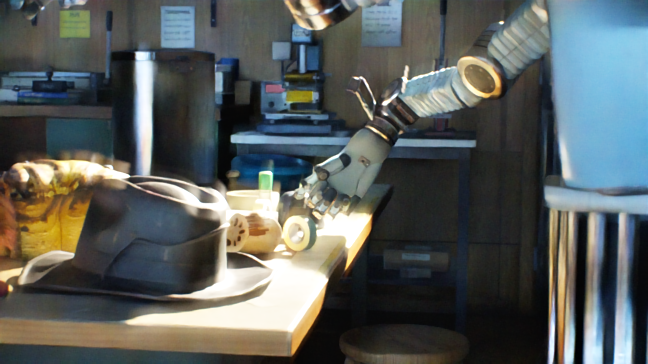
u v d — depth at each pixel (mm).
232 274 1498
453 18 4647
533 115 4628
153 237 1370
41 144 4889
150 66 2545
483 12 4628
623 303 1173
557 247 1214
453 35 4654
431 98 1843
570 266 1190
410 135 4238
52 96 4234
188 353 1288
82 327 1236
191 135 2630
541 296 4467
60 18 4866
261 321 1246
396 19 4674
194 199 1434
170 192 1421
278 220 1953
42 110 4193
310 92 4339
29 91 4343
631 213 1156
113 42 4850
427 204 4739
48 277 1425
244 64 4784
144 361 1296
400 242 4770
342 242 1825
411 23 4672
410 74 4694
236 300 1356
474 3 4630
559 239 1198
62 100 4235
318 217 1911
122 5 4829
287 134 4205
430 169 4722
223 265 1435
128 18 4831
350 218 2127
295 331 1230
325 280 1498
